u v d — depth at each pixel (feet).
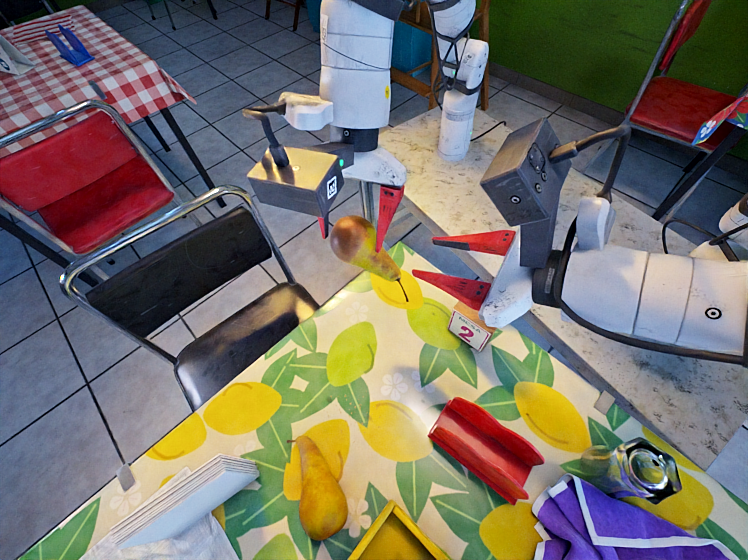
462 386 1.777
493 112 7.203
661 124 4.424
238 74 8.585
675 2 5.164
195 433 1.709
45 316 4.937
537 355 1.849
